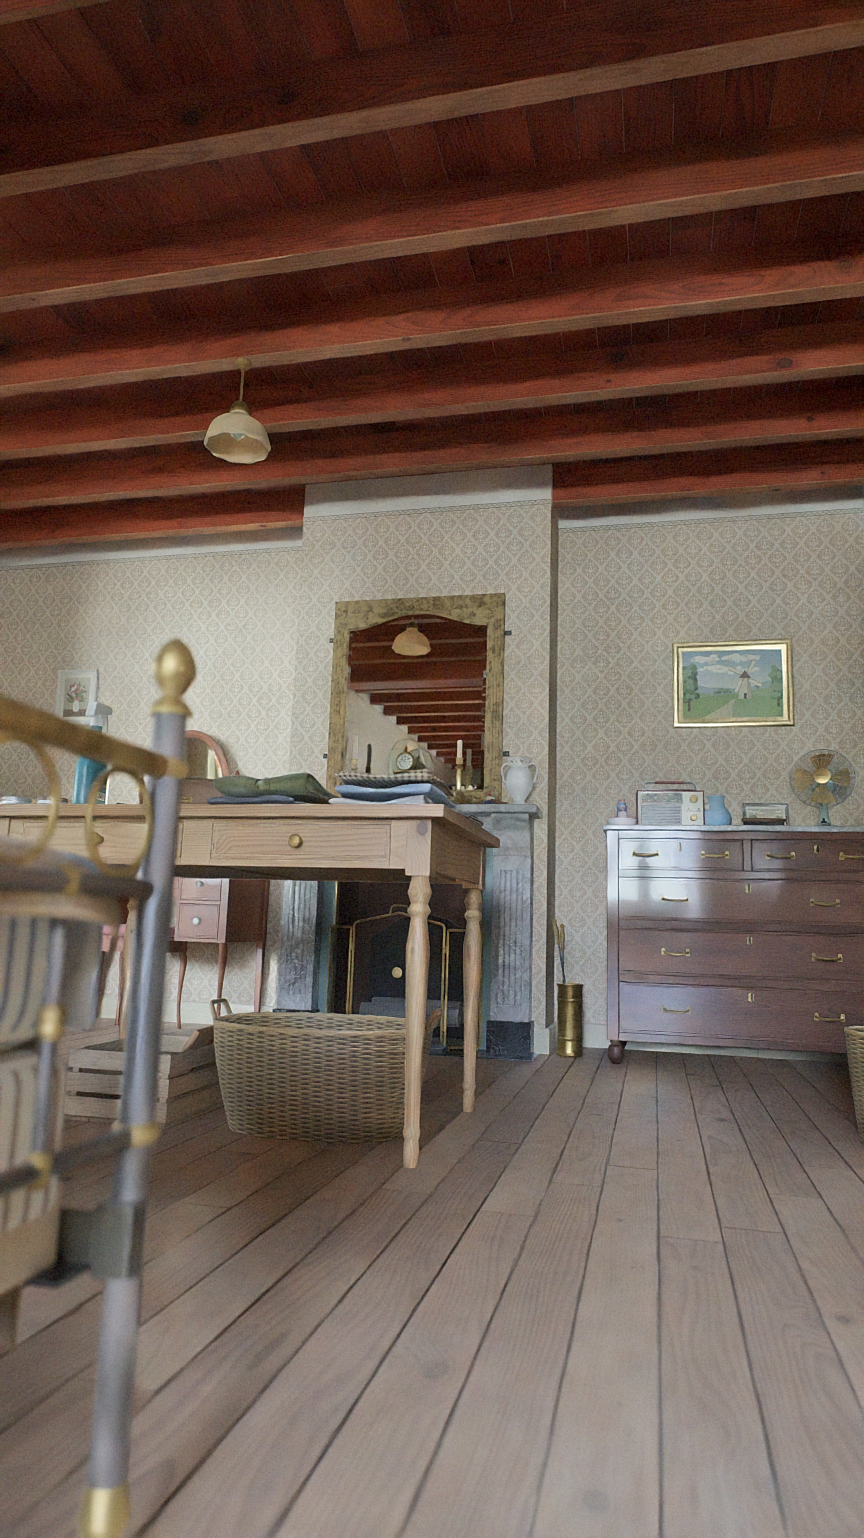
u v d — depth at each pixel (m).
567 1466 0.866
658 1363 1.080
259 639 4.734
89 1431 0.899
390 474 3.983
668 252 2.867
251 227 2.748
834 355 3.145
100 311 3.233
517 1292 1.276
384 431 3.961
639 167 2.487
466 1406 0.968
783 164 2.393
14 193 2.494
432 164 2.564
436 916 4.228
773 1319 1.213
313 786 2.170
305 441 4.056
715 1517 0.797
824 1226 1.611
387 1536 0.759
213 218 2.786
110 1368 0.688
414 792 2.055
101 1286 1.252
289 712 4.624
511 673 4.060
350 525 4.370
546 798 3.928
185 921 4.054
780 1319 1.214
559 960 4.111
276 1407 0.955
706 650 4.176
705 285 2.841
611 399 3.668
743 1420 0.958
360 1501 0.804
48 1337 1.097
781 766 4.038
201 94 2.330
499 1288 1.289
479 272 2.980
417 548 4.269
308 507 4.439
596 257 2.898
